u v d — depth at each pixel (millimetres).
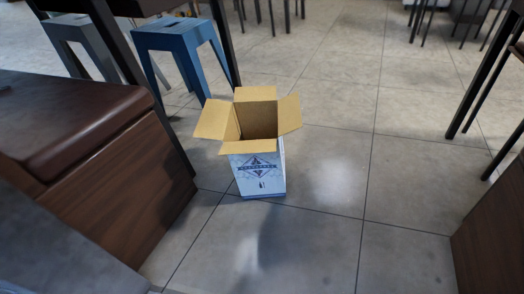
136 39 1120
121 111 643
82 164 573
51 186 523
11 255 421
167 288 752
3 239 408
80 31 1159
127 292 675
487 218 664
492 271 603
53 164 518
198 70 1187
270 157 839
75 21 1193
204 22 1201
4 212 403
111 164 640
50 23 1181
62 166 535
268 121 1021
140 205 753
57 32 1204
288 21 2412
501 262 576
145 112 729
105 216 649
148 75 1234
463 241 772
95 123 589
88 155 593
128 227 724
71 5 714
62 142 531
